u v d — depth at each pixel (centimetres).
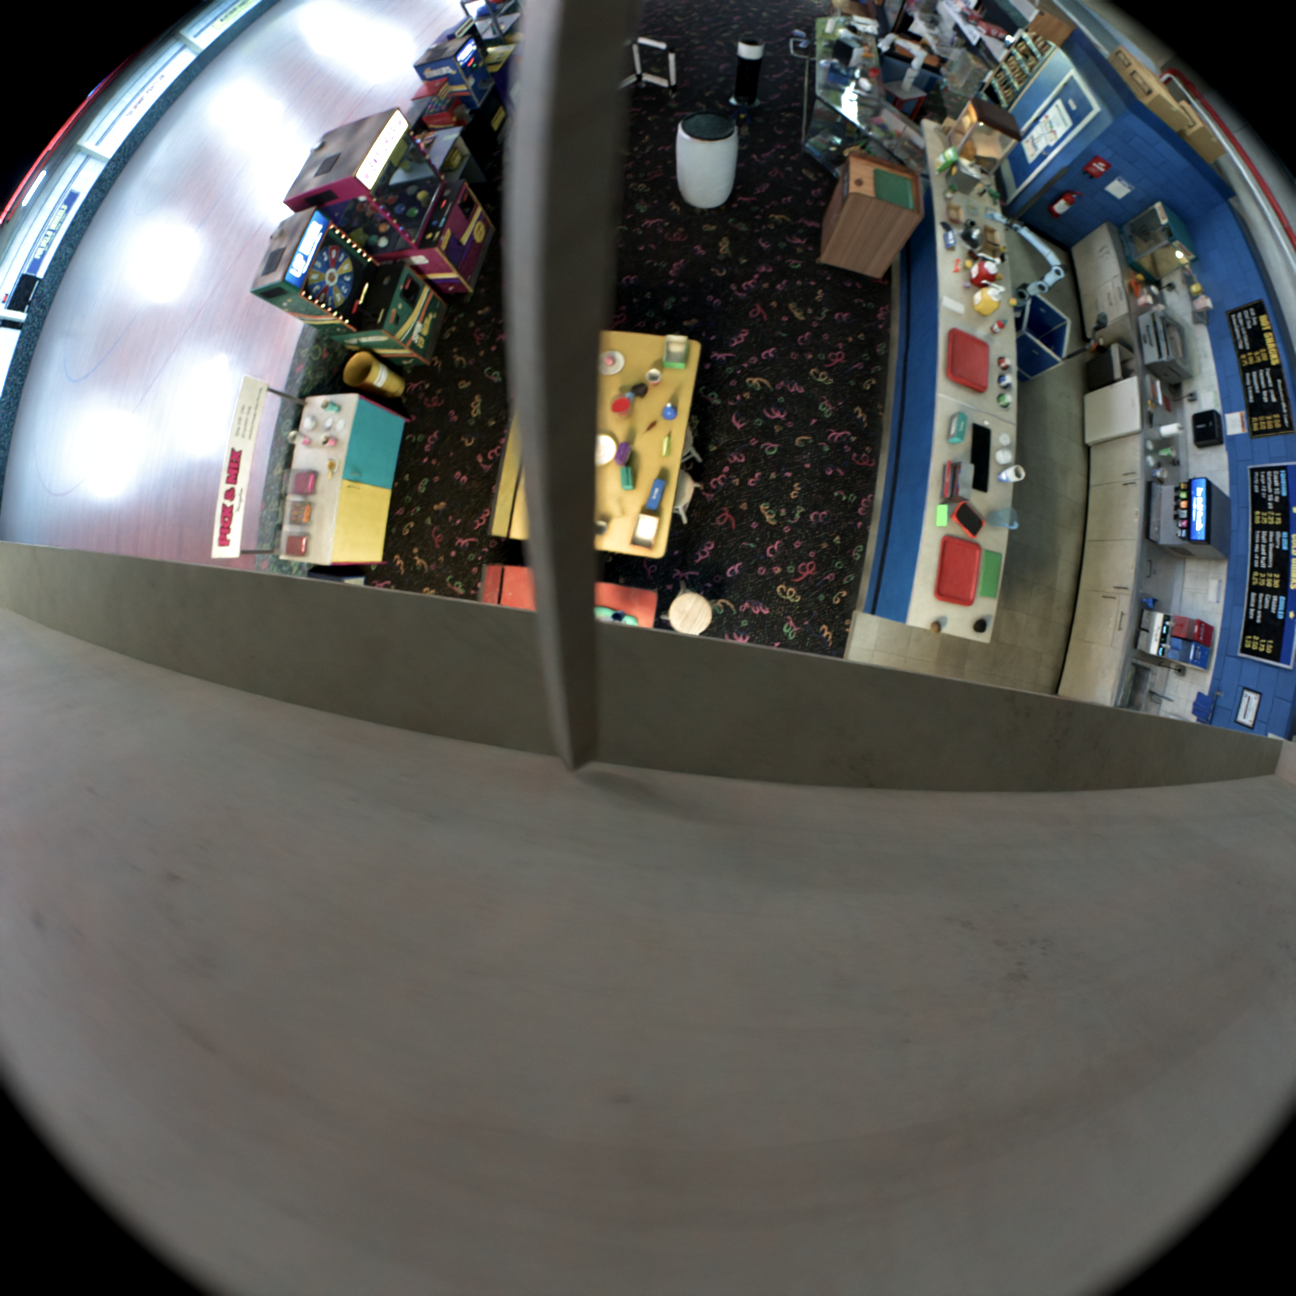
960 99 254.8
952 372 247.7
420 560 390.4
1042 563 360.7
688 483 327.3
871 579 359.7
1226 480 193.3
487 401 366.1
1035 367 297.3
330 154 156.9
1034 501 352.2
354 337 286.6
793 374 350.6
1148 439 249.7
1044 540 357.1
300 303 216.0
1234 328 131.4
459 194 258.3
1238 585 190.8
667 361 286.4
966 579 272.9
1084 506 347.8
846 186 237.7
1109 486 305.9
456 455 374.6
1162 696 255.5
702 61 277.9
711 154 248.0
